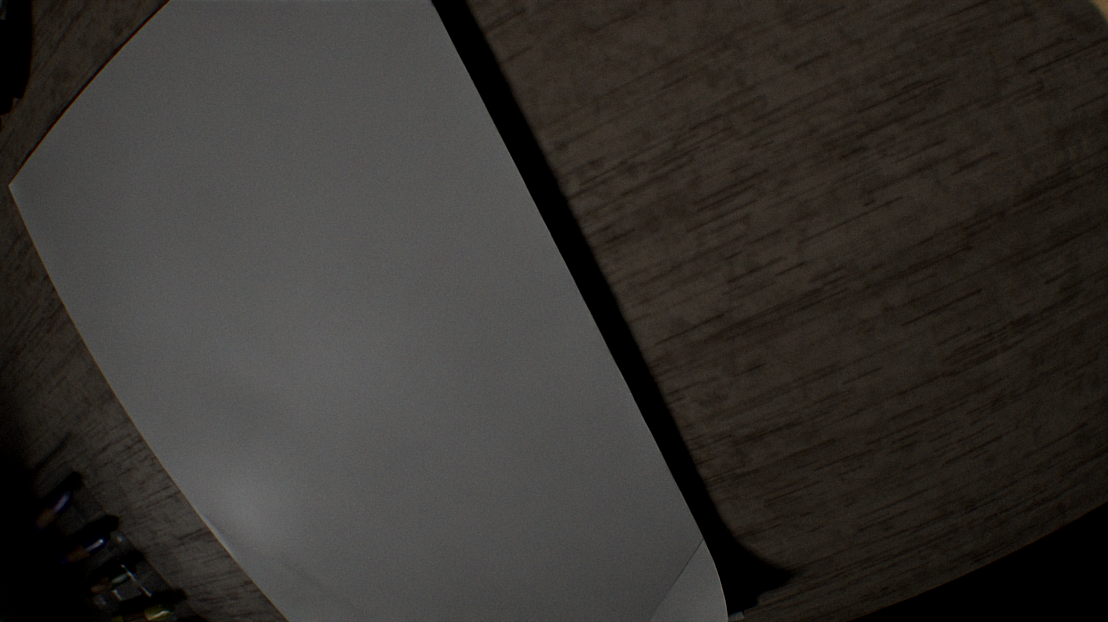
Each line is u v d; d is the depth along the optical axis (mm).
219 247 206
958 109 163
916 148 170
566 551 238
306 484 243
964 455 208
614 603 247
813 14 160
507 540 239
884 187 176
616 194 188
